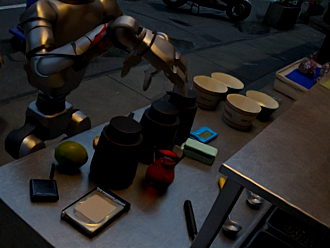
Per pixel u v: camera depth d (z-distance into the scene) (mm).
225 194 430
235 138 1149
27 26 863
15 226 692
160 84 3436
